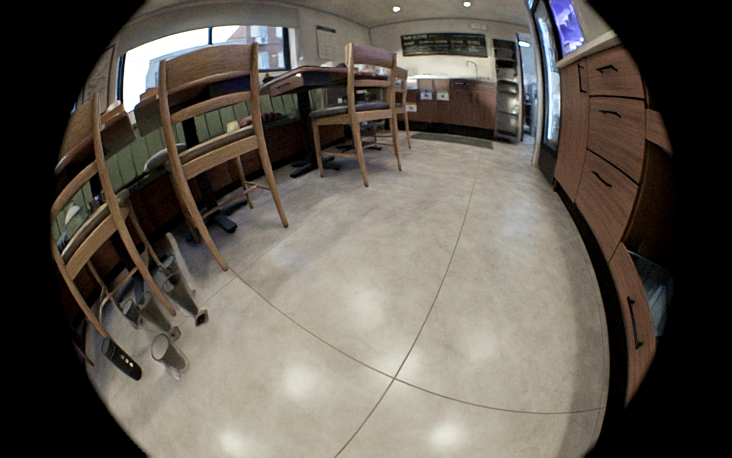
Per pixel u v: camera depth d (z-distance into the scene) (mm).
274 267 657
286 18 1364
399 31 2458
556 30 353
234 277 619
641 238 165
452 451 177
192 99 573
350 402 301
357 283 578
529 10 525
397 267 617
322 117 1093
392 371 355
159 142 895
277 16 1262
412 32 2374
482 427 204
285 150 1739
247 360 370
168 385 232
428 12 1815
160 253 774
